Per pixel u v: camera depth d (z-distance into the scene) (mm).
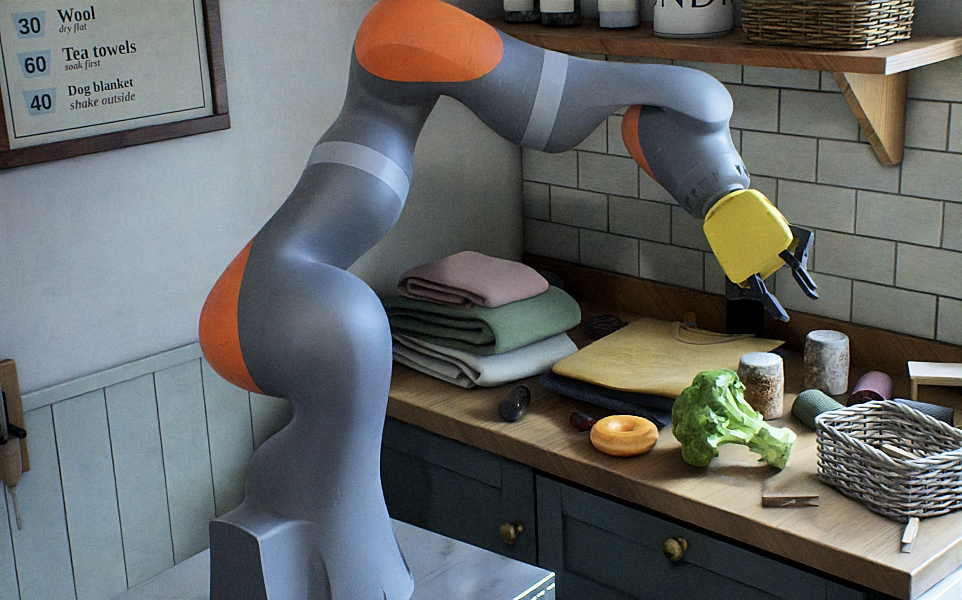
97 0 2155
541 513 2234
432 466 2412
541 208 2892
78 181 2193
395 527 2031
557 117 1899
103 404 2289
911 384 2276
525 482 2243
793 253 1887
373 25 1848
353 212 1777
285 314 1669
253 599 1726
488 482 2307
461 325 2415
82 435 2272
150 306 2326
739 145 2516
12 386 2155
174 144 2304
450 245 2802
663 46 2292
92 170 2207
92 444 2288
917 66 2095
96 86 2178
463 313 2407
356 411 1703
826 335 2322
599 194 2772
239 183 2409
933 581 1797
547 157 2847
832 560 1827
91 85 2172
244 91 2383
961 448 1880
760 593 1969
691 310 2667
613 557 2155
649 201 2690
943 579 1820
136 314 2310
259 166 2433
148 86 2242
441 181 2752
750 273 1866
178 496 2429
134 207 2271
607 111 1904
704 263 2636
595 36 2411
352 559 1758
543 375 2355
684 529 2028
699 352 2373
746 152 2509
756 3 2197
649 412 2201
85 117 2174
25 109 2103
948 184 2258
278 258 1734
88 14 2148
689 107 1889
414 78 1860
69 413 2248
